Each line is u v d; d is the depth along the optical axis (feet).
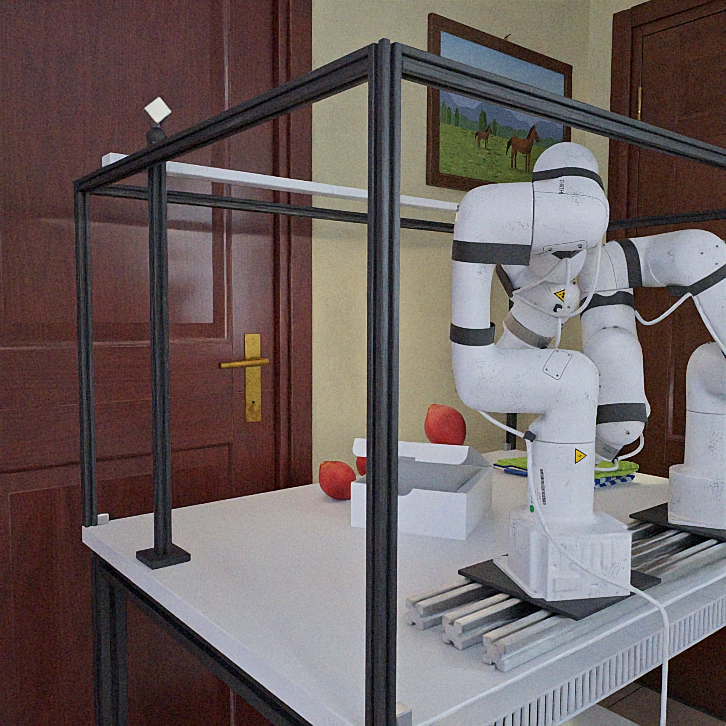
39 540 4.367
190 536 3.763
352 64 1.938
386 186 1.846
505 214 2.627
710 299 3.194
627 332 3.372
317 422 5.567
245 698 2.608
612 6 7.289
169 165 3.554
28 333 4.269
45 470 4.386
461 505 3.711
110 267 4.542
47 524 4.391
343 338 5.680
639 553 3.233
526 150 6.909
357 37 5.590
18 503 4.277
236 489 5.218
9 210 4.151
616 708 6.931
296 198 5.273
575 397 2.733
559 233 2.625
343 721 2.075
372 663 1.970
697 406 3.648
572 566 2.643
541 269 3.164
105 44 4.440
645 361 7.186
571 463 2.753
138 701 4.837
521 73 6.797
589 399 2.746
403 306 6.070
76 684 4.563
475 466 4.405
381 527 1.906
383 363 1.876
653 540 3.422
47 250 4.296
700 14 6.615
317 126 5.401
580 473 2.762
